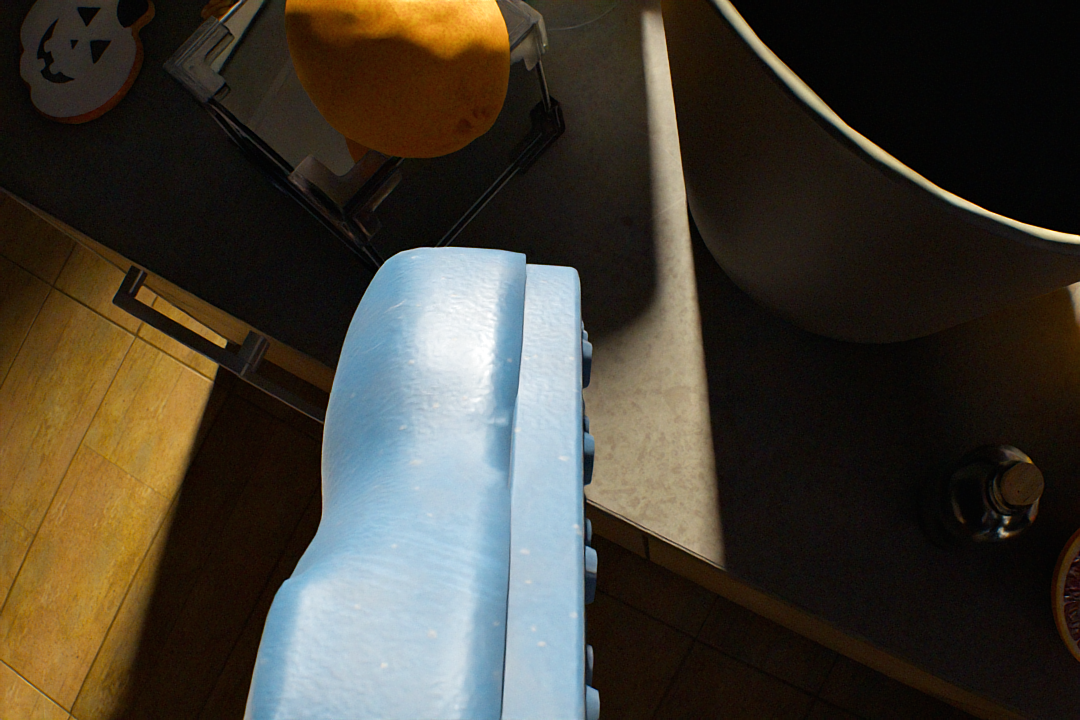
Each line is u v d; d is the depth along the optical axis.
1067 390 0.470
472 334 0.062
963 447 0.471
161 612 1.410
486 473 0.055
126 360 1.494
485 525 0.051
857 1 0.423
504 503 0.053
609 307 0.503
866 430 0.478
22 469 1.478
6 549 1.455
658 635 1.335
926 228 0.220
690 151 0.388
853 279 0.316
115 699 1.390
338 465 0.060
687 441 0.486
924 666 0.452
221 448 1.450
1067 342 0.475
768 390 0.487
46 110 0.553
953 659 0.451
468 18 0.352
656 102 0.523
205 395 1.469
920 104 0.413
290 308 0.521
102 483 1.459
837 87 0.417
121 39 0.555
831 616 0.462
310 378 1.203
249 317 0.522
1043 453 0.465
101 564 1.434
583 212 0.515
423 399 0.059
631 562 1.358
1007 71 0.395
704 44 0.248
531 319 0.065
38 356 1.512
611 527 0.949
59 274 1.538
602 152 0.520
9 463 1.482
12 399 1.503
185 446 1.456
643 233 0.509
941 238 0.221
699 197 0.428
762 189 0.296
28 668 1.413
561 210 0.516
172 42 0.563
